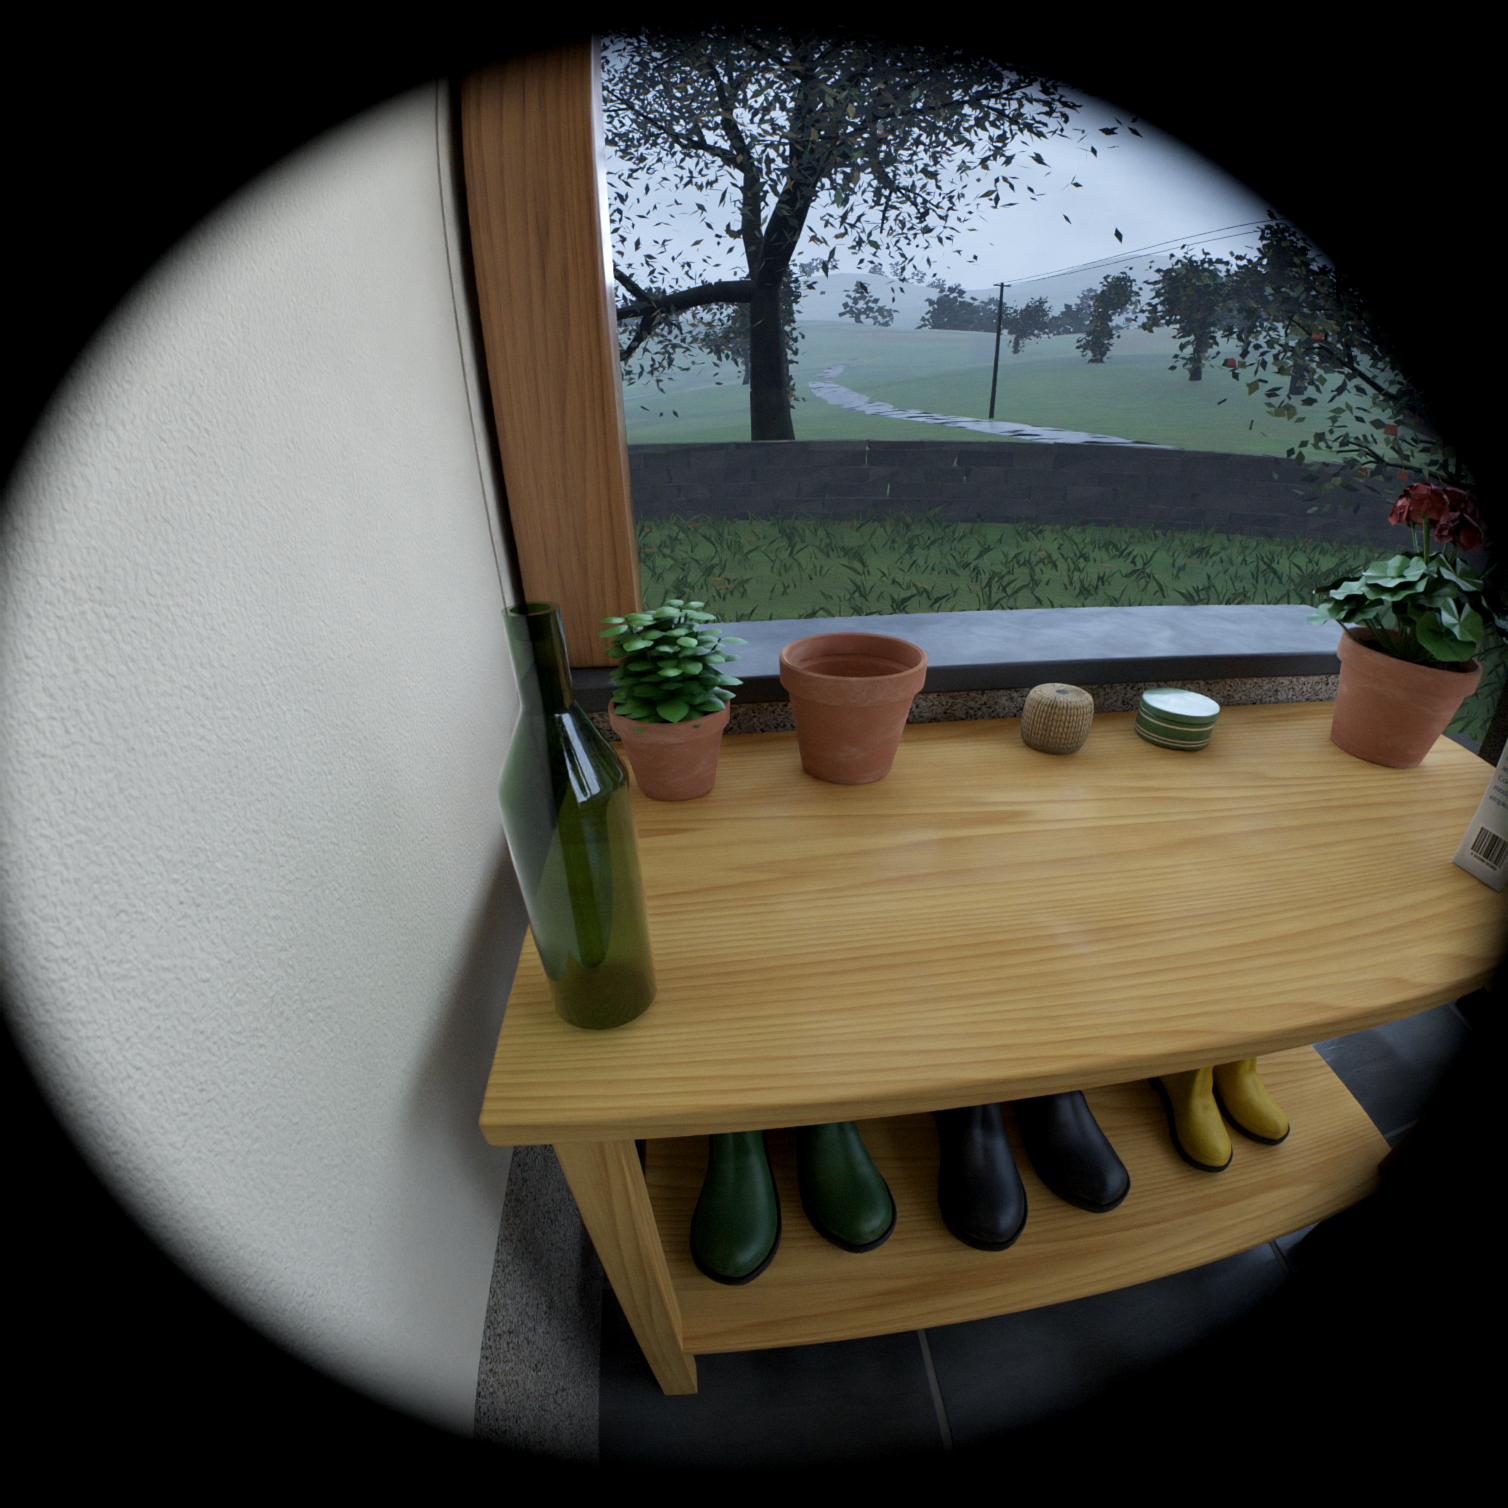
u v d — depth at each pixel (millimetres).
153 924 228
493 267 618
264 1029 287
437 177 541
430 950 490
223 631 283
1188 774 725
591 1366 788
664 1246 798
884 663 753
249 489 302
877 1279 753
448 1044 503
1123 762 753
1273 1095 930
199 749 264
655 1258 552
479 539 681
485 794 651
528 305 639
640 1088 404
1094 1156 828
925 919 534
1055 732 754
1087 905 541
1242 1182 813
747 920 539
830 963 495
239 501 294
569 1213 806
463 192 621
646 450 7650
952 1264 763
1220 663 855
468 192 580
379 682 441
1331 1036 428
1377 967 453
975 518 7381
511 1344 526
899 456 7248
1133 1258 744
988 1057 416
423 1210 417
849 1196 804
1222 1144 836
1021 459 7029
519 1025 449
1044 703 752
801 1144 901
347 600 401
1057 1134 857
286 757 329
